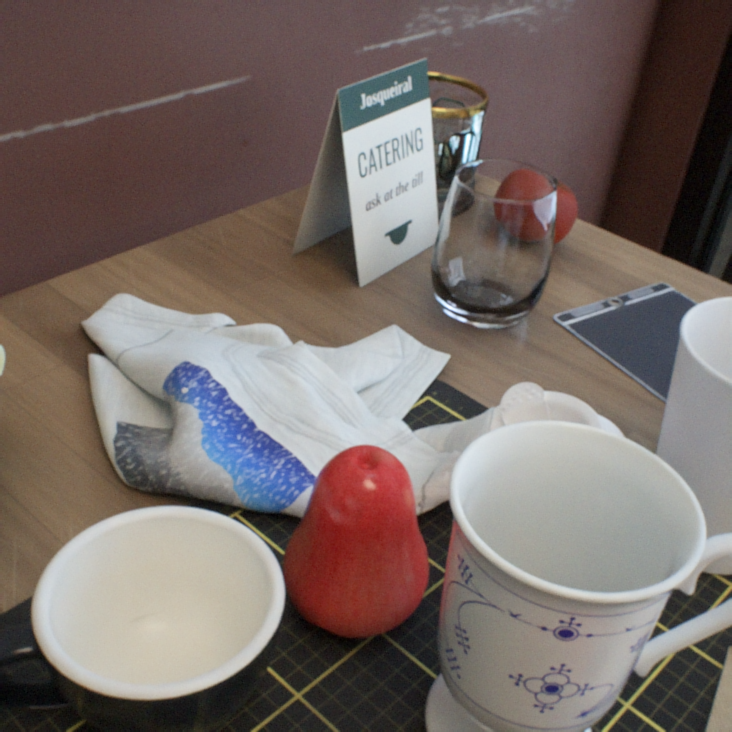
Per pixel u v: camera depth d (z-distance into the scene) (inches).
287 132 34.32
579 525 14.31
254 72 31.76
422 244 28.41
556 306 26.59
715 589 18.35
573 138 50.96
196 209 32.78
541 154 49.17
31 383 21.84
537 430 13.53
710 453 16.83
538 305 26.55
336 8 33.18
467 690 13.27
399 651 16.54
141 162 30.03
